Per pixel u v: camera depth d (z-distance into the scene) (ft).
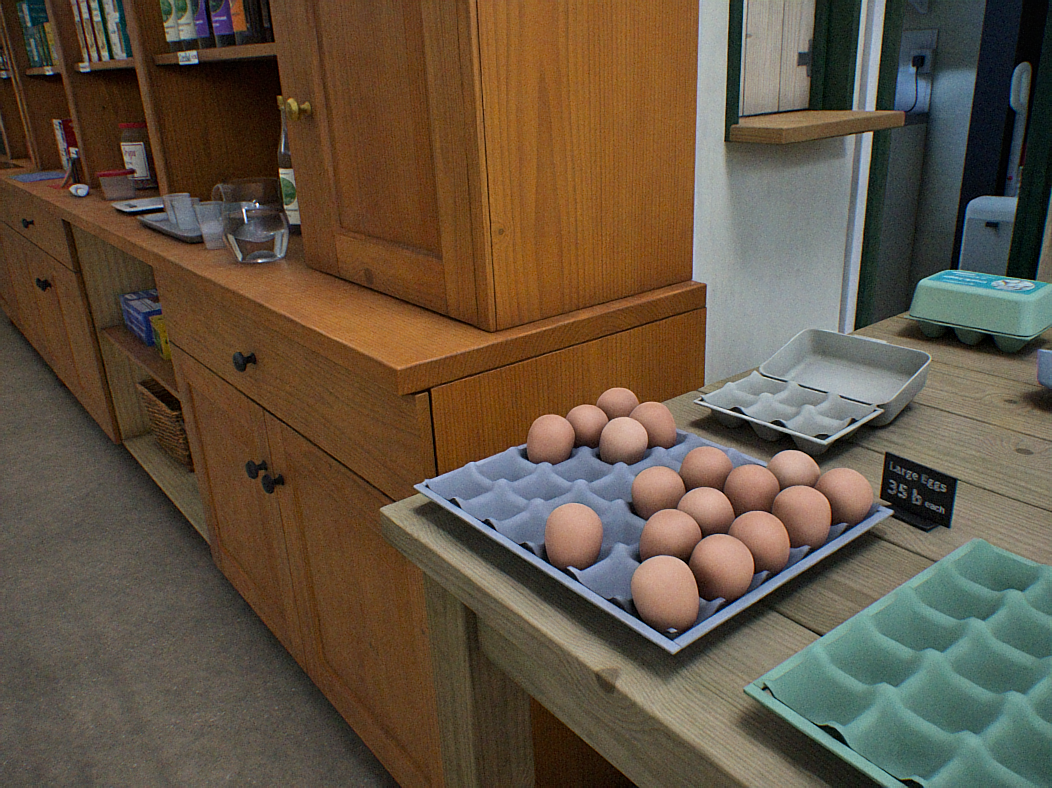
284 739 5.324
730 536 1.969
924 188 11.365
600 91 3.533
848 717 1.651
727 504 2.145
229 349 4.961
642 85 3.664
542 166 3.451
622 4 3.485
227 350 4.997
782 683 1.681
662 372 4.087
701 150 4.368
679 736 1.681
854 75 4.925
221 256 5.231
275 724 5.449
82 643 6.320
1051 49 6.952
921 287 3.733
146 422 9.031
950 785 1.448
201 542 7.604
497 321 3.517
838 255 5.371
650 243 3.944
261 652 6.130
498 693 2.676
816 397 2.998
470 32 3.104
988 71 9.737
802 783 1.549
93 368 8.918
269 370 4.501
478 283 3.487
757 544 1.993
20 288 11.935
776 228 4.914
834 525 2.226
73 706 5.689
